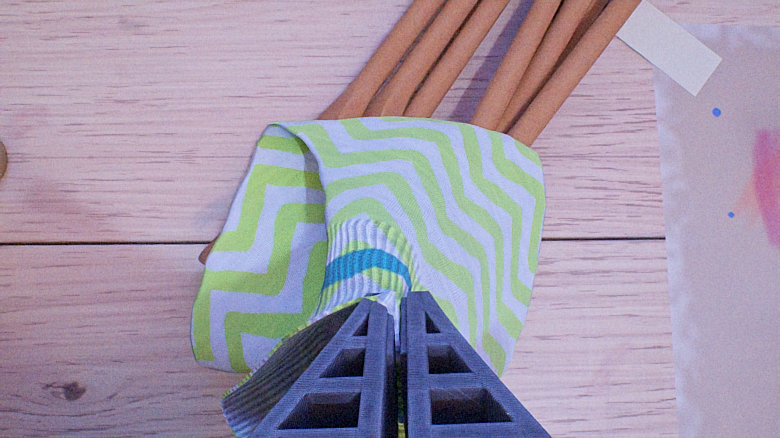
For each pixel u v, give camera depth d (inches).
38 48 9.70
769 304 9.67
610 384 9.34
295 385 3.34
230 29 9.94
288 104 9.78
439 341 3.70
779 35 10.50
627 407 9.29
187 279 9.23
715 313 9.59
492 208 7.34
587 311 9.51
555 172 9.85
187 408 8.92
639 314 9.55
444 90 9.22
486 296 6.57
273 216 7.64
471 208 6.84
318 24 10.05
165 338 9.07
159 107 9.65
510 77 8.80
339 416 3.36
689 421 9.28
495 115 8.59
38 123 9.50
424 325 3.86
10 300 9.03
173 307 9.15
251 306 7.24
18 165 9.37
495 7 9.58
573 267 9.61
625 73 10.22
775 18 10.58
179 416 8.89
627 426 9.25
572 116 10.03
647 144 10.03
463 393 3.28
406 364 3.69
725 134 10.12
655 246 9.75
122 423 8.83
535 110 8.82
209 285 7.43
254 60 9.88
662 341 9.50
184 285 9.22
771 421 9.35
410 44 9.38
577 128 10.00
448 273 5.79
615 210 9.81
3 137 9.43
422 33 10.13
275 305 7.18
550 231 9.68
